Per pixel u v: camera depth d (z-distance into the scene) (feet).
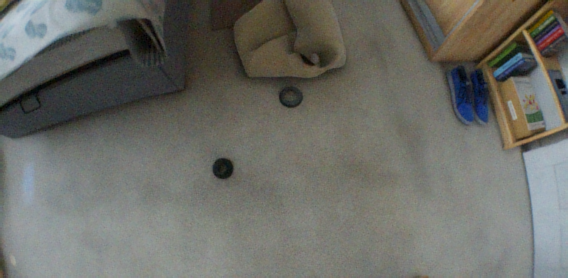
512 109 2.786
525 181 2.860
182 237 2.701
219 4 3.608
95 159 2.934
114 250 2.601
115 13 1.256
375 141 3.037
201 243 2.689
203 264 2.619
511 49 2.534
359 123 3.098
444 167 2.945
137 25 1.793
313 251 2.684
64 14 1.132
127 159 2.945
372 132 3.068
